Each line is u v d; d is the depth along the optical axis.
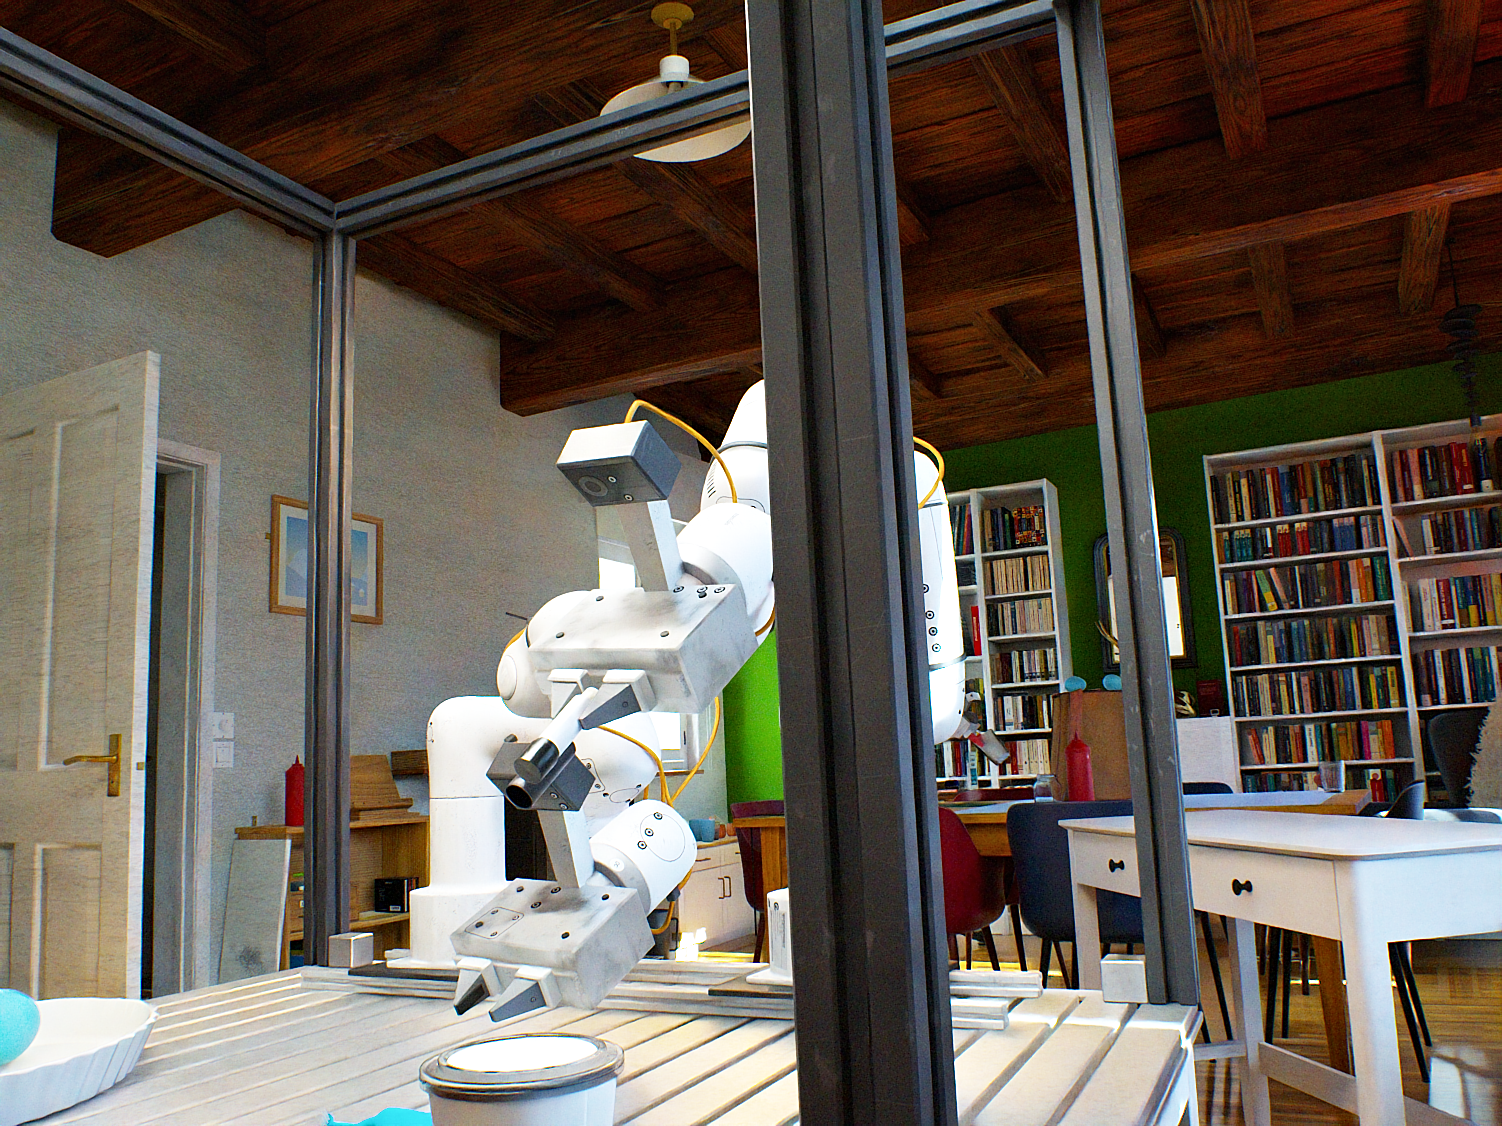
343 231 1.569
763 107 0.415
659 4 2.667
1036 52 3.598
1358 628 5.541
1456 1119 2.063
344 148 3.233
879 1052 0.355
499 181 1.458
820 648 0.382
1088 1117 0.709
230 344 4.241
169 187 3.404
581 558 6.102
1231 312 5.847
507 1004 0.817
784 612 0.387
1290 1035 3.710
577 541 6.087
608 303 5.372
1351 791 3.786
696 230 4.438
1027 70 3.544
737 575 0.834
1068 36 1.150
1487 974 4.425
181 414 4.022
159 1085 0.874
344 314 1.572
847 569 0.379
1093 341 1.103
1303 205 3.928
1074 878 2.703
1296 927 1.857
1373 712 5.440
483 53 2.868
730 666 0.775
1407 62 3.706
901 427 0.405
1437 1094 3.003
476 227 4.598
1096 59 1.135
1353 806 3.098
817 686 0.379
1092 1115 0.713
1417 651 5.618
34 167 3.620
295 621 4.374
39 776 2.958
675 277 5.171
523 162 1.435
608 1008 1.103
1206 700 5.895
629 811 0.979
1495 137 3.656
